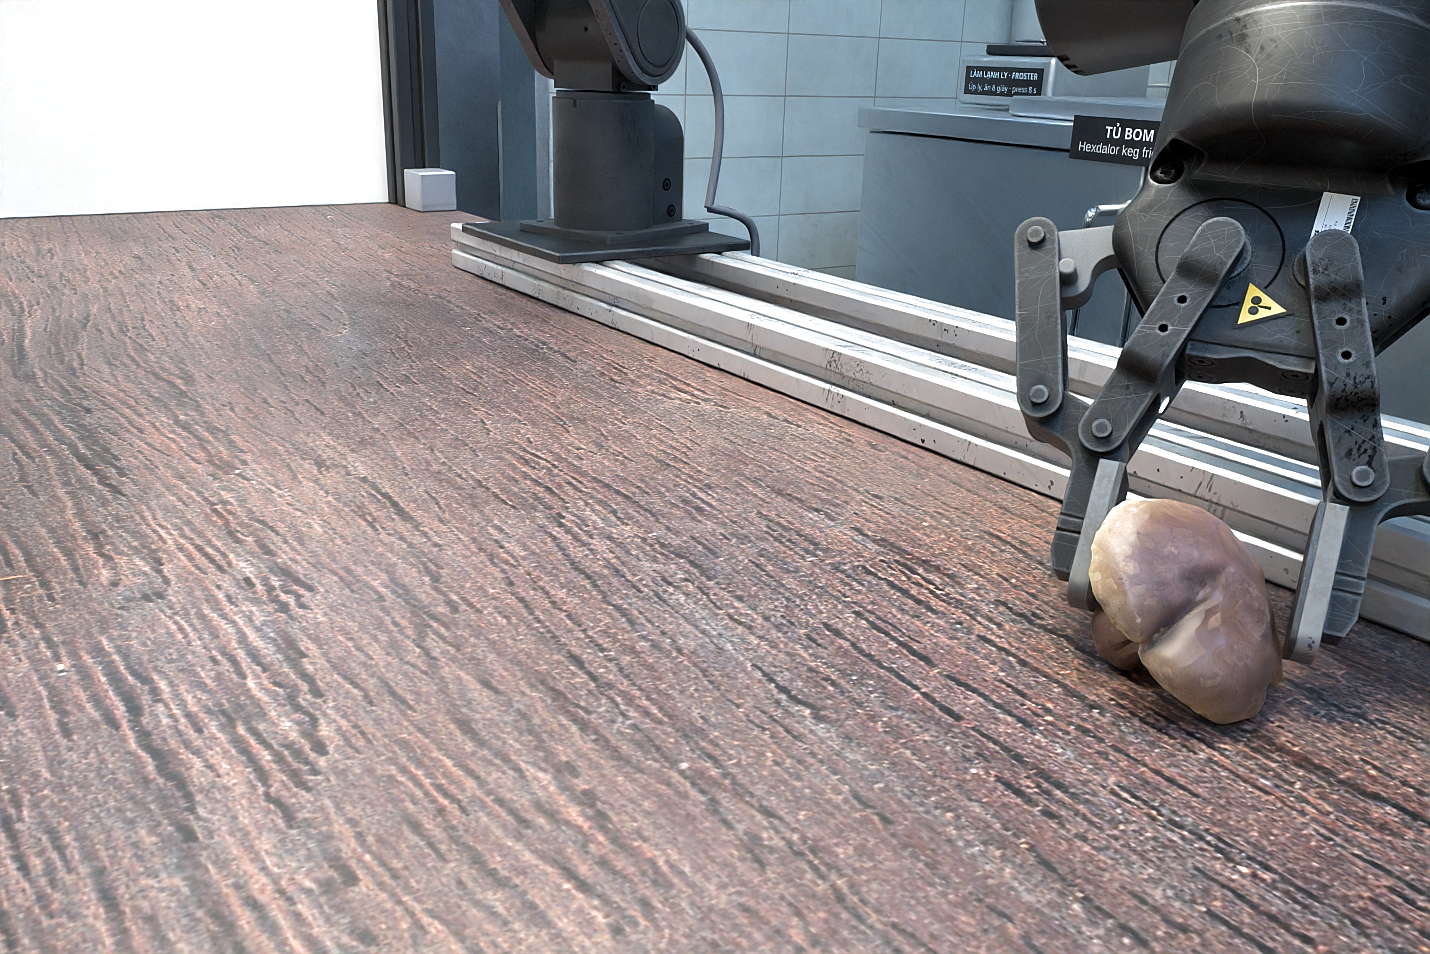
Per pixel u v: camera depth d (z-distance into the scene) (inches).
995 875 9.15
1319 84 11.59
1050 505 16.87
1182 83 12.84
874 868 9.18
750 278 27.74
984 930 8.56
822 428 20.01
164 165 41.36
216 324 25.76
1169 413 19.40
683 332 24.33
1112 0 14.57
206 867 8.93
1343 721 11.50
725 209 32.45
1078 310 56.27
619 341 25.50
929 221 66.00
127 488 16.31
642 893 8.82
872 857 9.30
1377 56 11.57
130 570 13.83
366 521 15.47
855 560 14.79
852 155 85.11
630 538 15.22
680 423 20.01
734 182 80.35
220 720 10.86
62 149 39.49
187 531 14.97
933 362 19.62
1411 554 13.05
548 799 9.88
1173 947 8.46
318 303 28.16
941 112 63.38
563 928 8.44
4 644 12.07
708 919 8.58
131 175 40.87
